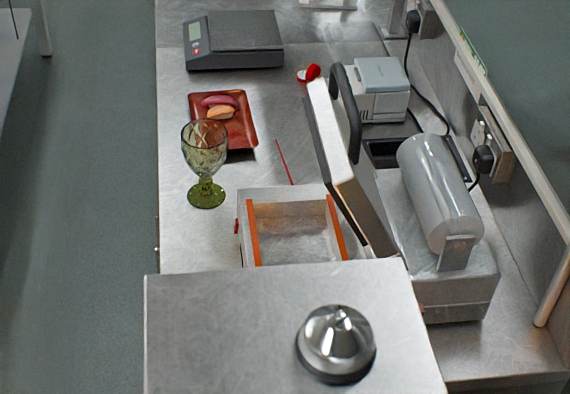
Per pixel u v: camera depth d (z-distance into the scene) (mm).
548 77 3425
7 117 3022
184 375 728
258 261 1256
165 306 789
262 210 1376
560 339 1266
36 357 2197
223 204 1503
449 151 1611
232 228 1455
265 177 1569
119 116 3061
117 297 2374
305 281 824
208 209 1491
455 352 1265
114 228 2596
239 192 1381
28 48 3398
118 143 2934
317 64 1894
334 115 1141
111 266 2468
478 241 1274
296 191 1390
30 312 2315
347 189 1055
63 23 3571
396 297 813
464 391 1251
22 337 2246
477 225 1303
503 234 1470
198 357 744
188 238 1430
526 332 1303
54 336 2254
